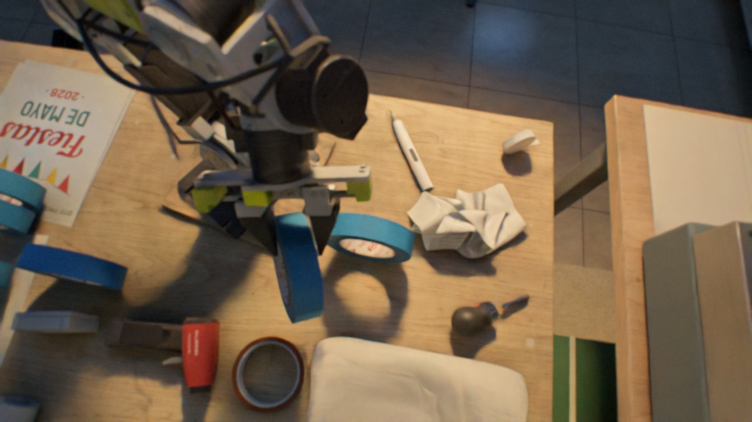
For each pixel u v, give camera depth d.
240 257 0.626
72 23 0.390
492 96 1.699
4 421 0.493
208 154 0.527
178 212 0.636
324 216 0.408
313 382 0.533
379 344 0.578
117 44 0.414
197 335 0.549
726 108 1.753
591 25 1.858
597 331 1.234
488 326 0.614
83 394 0.553
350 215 0.539
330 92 0.300
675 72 1.800
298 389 0.553
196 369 0.536
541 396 0.586
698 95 1.767
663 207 0.582
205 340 0.548
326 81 0.295
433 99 1.678
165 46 0.301
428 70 1.723
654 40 1.853
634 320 0.529
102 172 0.658
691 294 0.450
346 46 1.739
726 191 0.596
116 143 0.676
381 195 0.672
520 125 0.730
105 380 0.560
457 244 0.631
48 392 0.550
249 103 0.308
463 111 0.733
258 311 0.602
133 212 0.639
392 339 0.600
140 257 0.618
